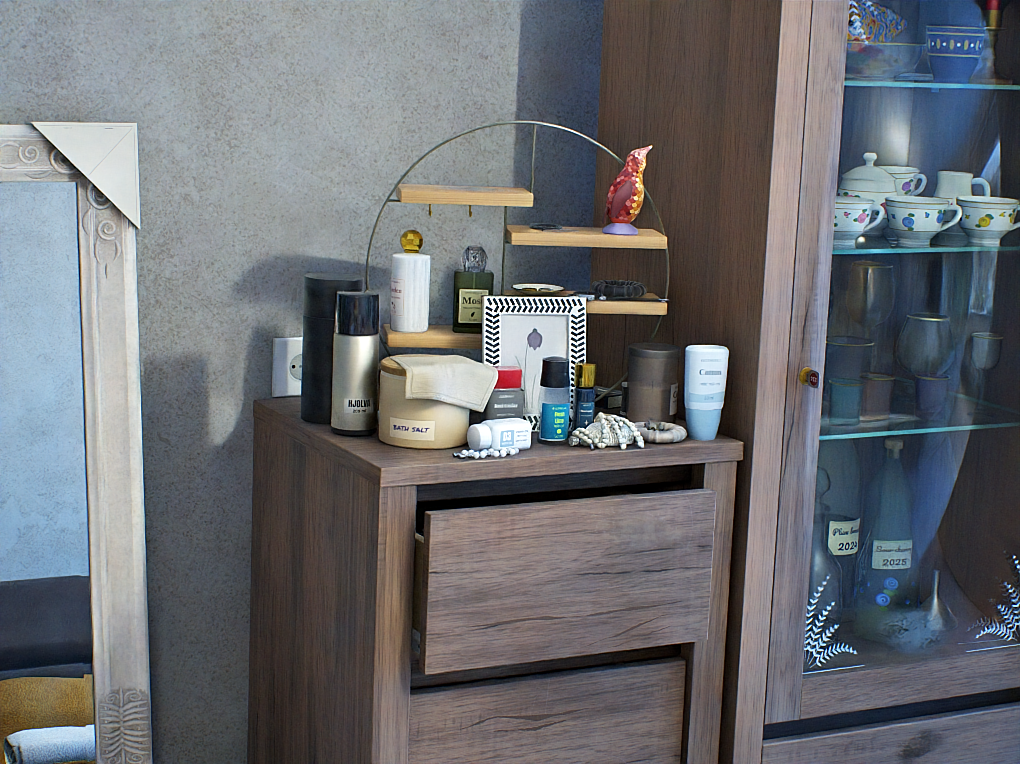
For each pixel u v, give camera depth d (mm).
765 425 2603
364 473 2421
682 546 2557
